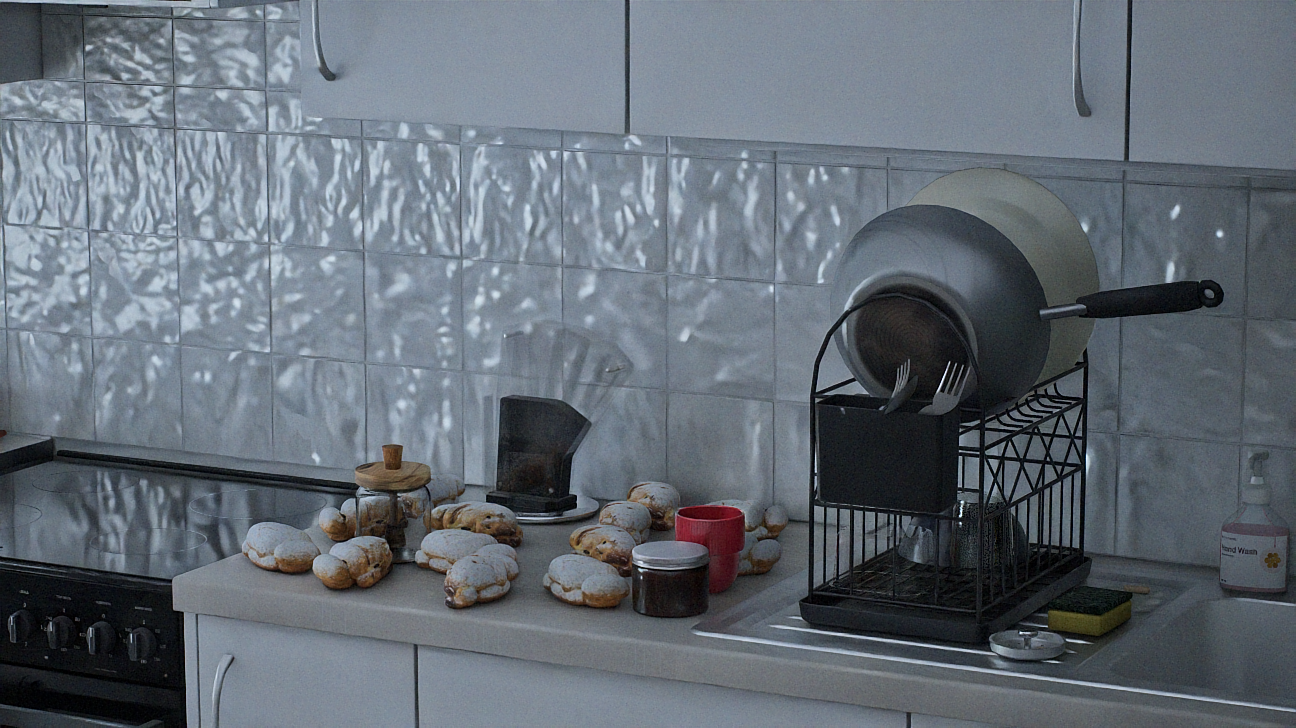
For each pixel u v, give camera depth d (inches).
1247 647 143.09
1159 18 133.34
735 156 156.95
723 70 142.88
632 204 159.96
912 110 139.04
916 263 135.01
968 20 137.22
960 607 141.71
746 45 142.18
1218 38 132.32
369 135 166.38
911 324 135.81
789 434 157.92
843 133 140.69
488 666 140.98
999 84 137.02
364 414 169.16
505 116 148.33
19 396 179.56
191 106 171.21
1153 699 127.33
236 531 159.09
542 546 153.40
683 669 135.60
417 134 165.04
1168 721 125.94
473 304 165.06
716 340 158.97
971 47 137.35
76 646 151.99
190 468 173.91
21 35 173.61
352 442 169.78
